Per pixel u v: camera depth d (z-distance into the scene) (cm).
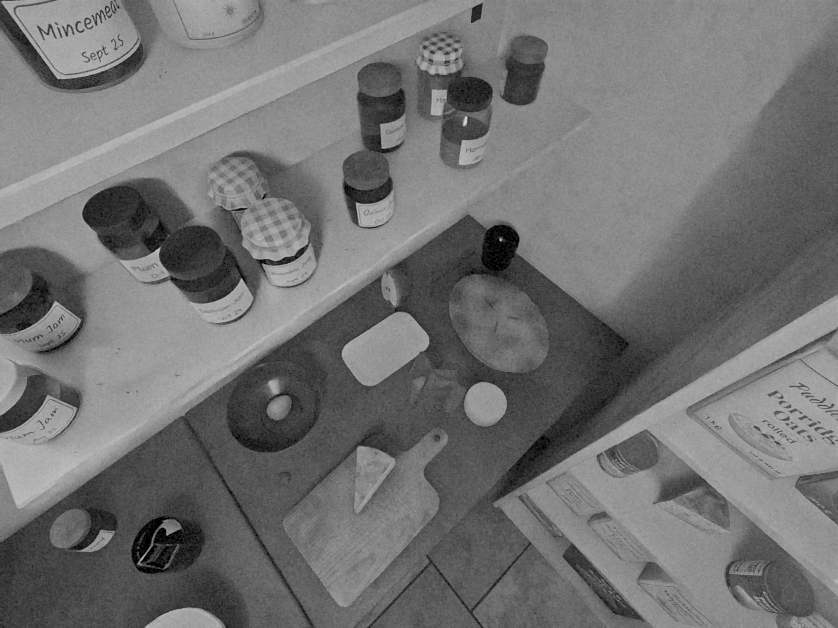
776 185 59.7
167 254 43.7
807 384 42.0
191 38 30.6
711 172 65.3
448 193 63.5
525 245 110.0
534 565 147.3
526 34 75.7
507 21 77.1
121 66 28.3
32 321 45.5
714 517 77.0
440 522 81.2
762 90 54.9
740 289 72.5
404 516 80.1
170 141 28.2
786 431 46.8
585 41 68.5
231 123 55.5
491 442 88.8
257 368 90.1
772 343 37.3
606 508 84.2
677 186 70.6
